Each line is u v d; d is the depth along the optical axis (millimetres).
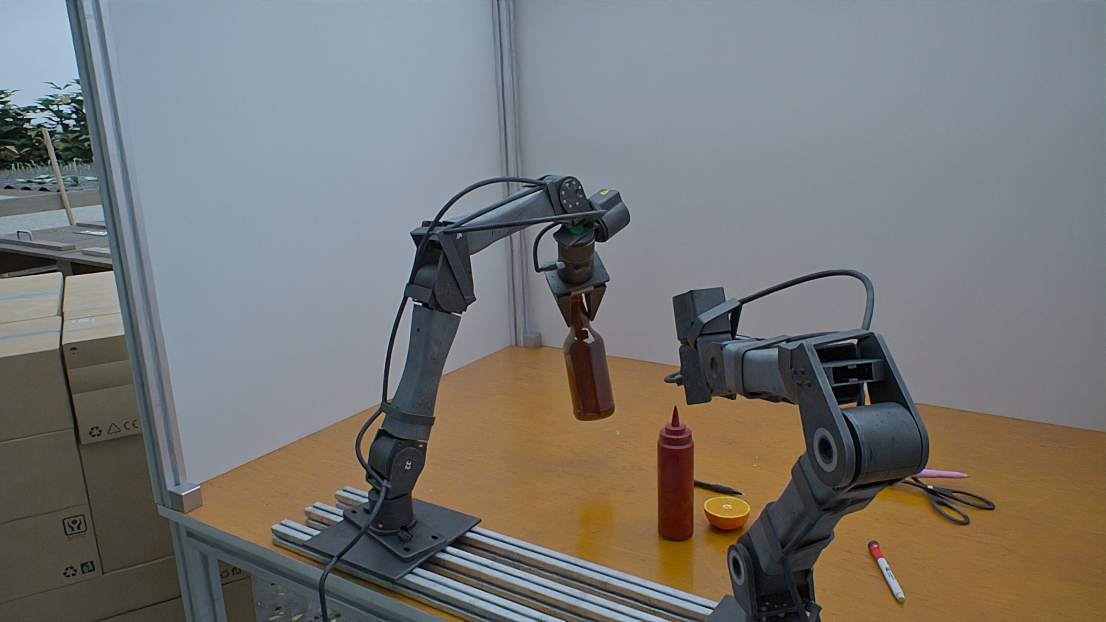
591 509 1351
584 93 2012
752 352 846
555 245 2164
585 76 1999
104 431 1670
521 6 2052
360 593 1166
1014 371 1629
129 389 1677
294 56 1573
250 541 1295
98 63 1232
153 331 1353
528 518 1330
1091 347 1547
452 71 1955
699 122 1867
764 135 1793
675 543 1238
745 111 1803
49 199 4686
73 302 2045
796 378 731
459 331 2082
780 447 1557
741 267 1893
